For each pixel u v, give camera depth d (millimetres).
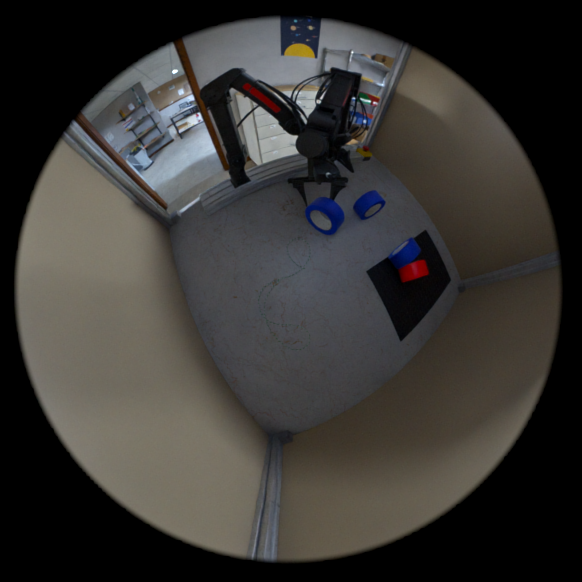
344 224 480
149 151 1664
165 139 1697
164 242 426
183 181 1509
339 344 419
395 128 308
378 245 468
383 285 442
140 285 248
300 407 386
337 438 273
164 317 297
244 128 978
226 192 462
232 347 418
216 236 475
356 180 520
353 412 351
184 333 348
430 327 418
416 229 485
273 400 391
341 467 164
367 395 387
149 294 272
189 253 467
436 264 456
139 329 199
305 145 210
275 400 391
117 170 134
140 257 273
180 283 447
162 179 1568
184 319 381
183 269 458
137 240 271
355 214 488
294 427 371
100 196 113
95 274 116
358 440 229
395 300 434
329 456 217
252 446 261
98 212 117
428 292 437
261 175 474
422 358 357
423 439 113
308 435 337
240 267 456
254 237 472
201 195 467
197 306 438
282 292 444
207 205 461
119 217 197
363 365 406
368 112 1024
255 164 1506
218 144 1062
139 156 1290
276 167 482
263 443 306
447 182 286
